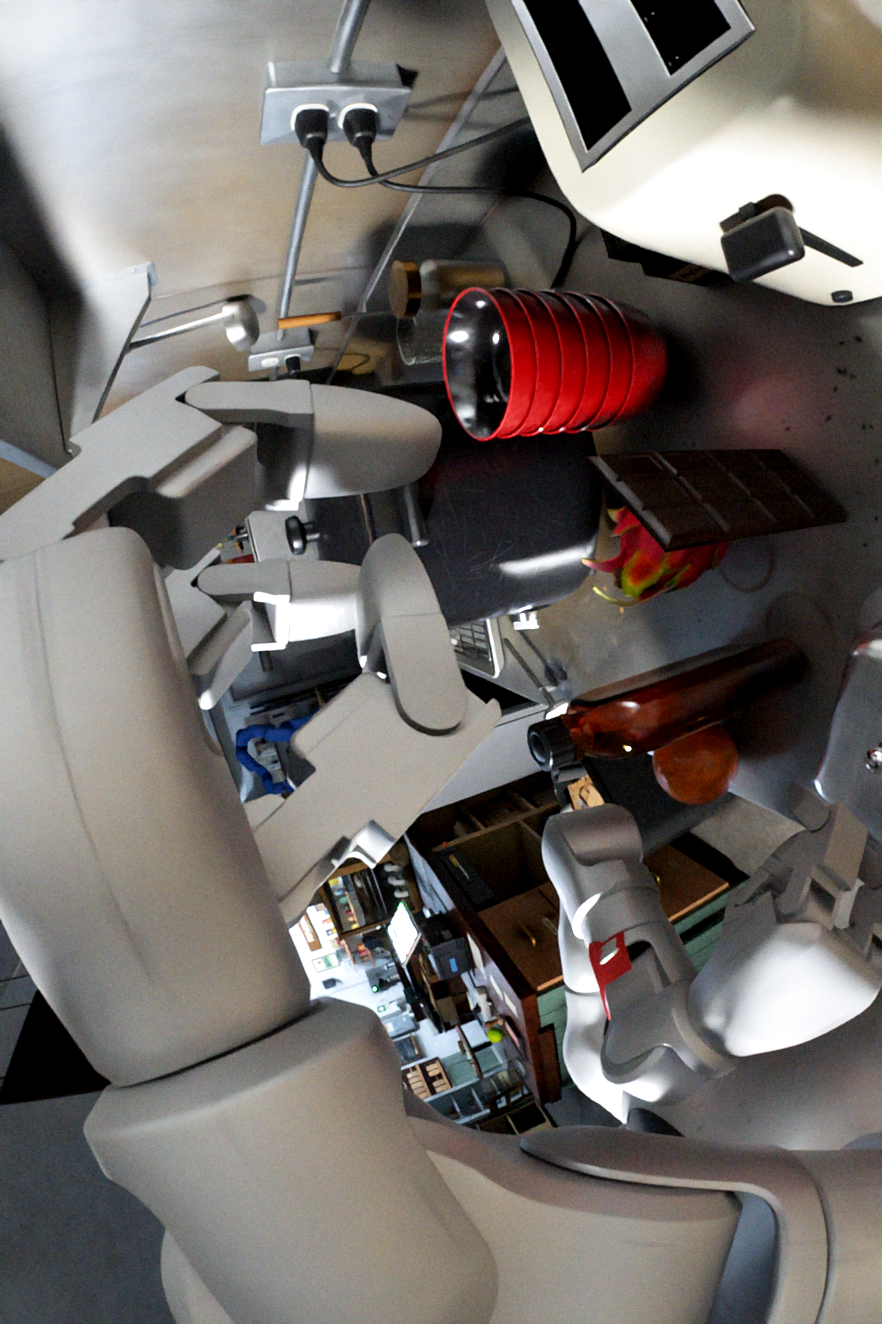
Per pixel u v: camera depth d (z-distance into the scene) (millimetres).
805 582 327
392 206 459
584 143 143
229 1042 57
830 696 332
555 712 697
